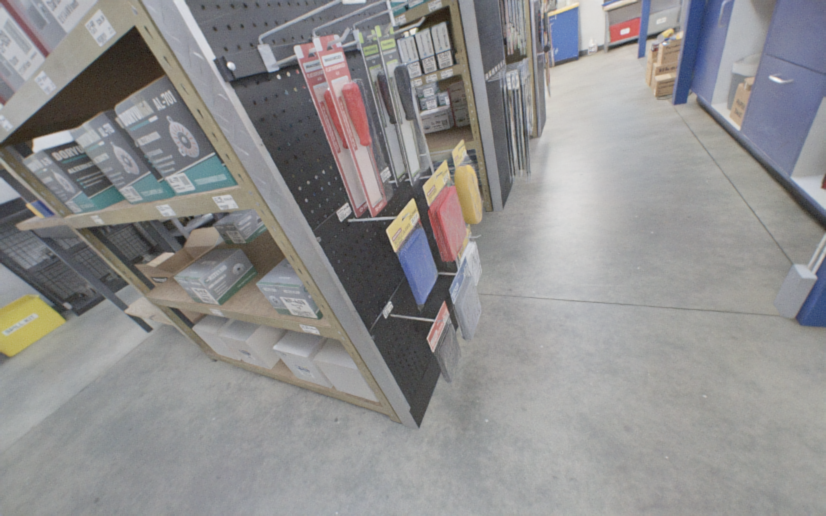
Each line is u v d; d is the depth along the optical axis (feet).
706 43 7.259
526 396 3.283
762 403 2.642
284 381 4.330
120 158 2.394
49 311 8.616
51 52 1.925
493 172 6.210
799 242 3.834
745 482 2.291
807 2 3.969
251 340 4.133
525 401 3.244
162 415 4.662
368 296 2.515
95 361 6.575
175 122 1.885
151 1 1.333
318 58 1.543
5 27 1.977
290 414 3.989
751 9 5.904
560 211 5.987
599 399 3.048
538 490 2.611
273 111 1.721
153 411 4.791
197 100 1.603
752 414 2.602
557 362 3.491
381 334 2.687
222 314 3.603
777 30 4.580
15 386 6.717
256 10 1.624
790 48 4.284
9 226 8.688
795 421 2.486
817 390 2.604
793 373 2.751
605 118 9.438
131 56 2.324
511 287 4.685
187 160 2.077
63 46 1.771
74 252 8.923
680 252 4.266
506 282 4.808
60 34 1.790
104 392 5.574
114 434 4.635
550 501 2.530
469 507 2.656
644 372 3.129
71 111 3.462
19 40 2.002
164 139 2.035
